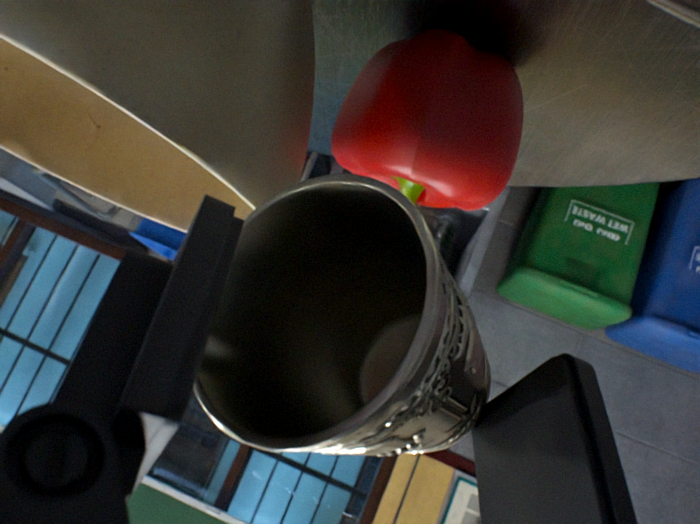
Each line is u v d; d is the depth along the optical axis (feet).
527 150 1.056
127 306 0.259
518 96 0.793
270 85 0.558
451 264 7.508
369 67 0.835
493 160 0.774
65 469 0.190
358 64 1.013
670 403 7.071
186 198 0.942
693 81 0.728
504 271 7.480
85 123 0.936
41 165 0.916
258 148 0.551
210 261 0.265
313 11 0.921
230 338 0.362
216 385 0.330
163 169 0.957
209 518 6.764
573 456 0.330
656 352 6.590
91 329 0.244
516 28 0.772
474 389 0.384
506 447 0.384
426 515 6.820
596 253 6.107
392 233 0.365
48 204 7.024
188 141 0.481
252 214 0.361
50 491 0.188
